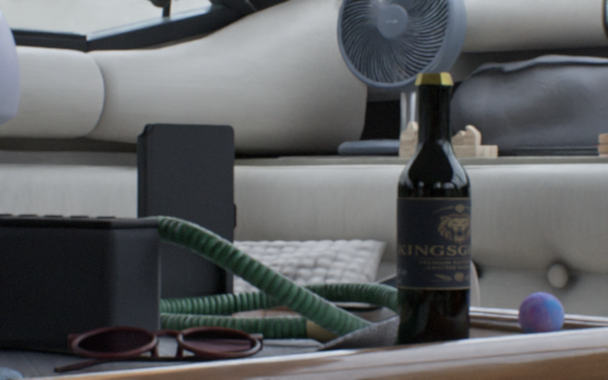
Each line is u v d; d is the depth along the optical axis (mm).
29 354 1179
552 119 2405
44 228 1180
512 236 1995
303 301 1165
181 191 1486
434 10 2384
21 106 2258
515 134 2446
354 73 2442
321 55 2545
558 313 1313
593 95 2330
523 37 2437
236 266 1157
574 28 2394
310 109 2544
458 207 1225
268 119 2518
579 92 2344
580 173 1936
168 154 1478
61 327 1165
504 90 2455
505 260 2022
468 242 1235
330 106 2553
